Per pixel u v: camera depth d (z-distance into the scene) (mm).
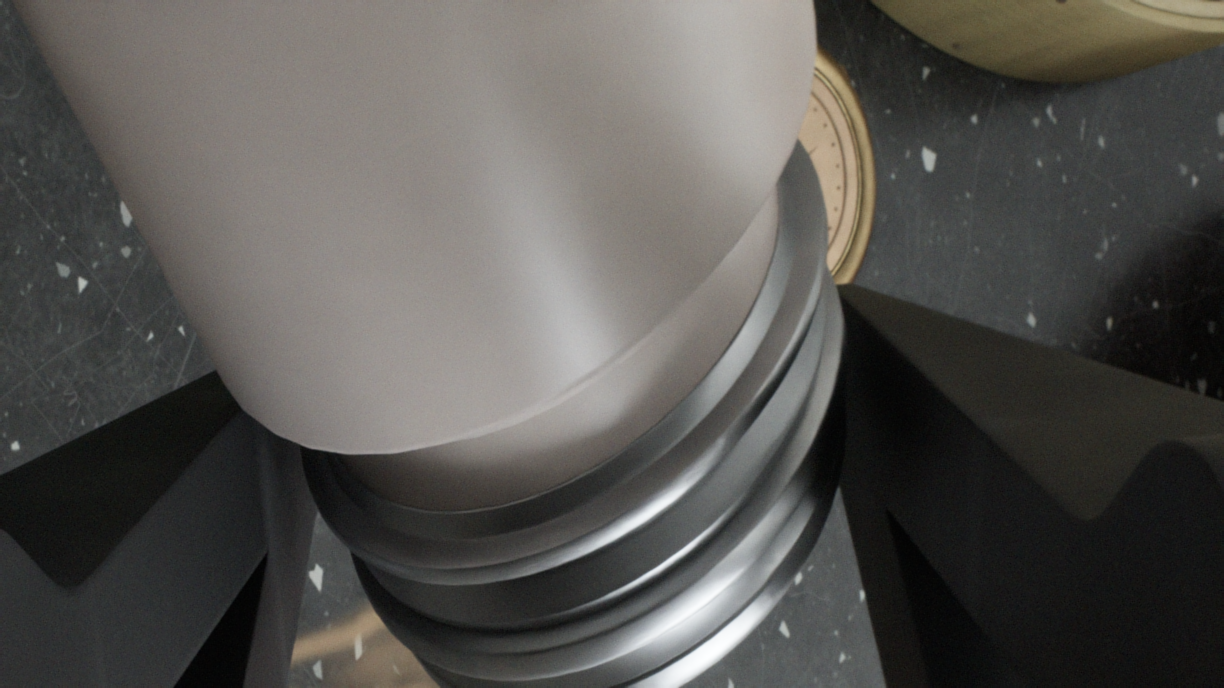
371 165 107
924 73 460
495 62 104
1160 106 488
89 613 107
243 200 111
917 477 127
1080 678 98
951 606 131
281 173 108
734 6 111
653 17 107
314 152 107
